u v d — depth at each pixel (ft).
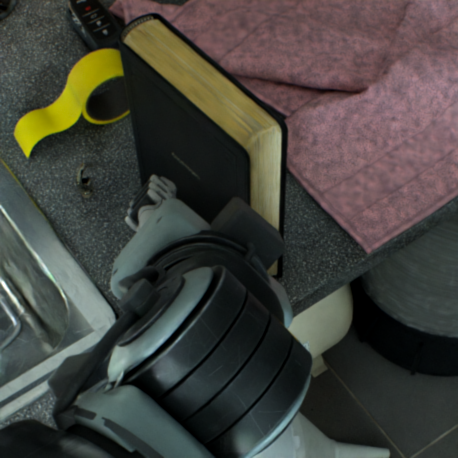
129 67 3.047
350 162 3.740
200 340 1.397
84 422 1.385
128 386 1.411
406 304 6.118
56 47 3.980
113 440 1.364
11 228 3.667
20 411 3.367
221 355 1.409
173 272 1.634
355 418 6.690
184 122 3.002
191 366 1.401
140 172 3.504
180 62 2.977
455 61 3.849
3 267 4.153
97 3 3.995
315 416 6.692
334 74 3.820
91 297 3.527
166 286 1.491
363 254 3.622
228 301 1.428
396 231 3.646
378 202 3.694
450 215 3.784
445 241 5.461
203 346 1.399
